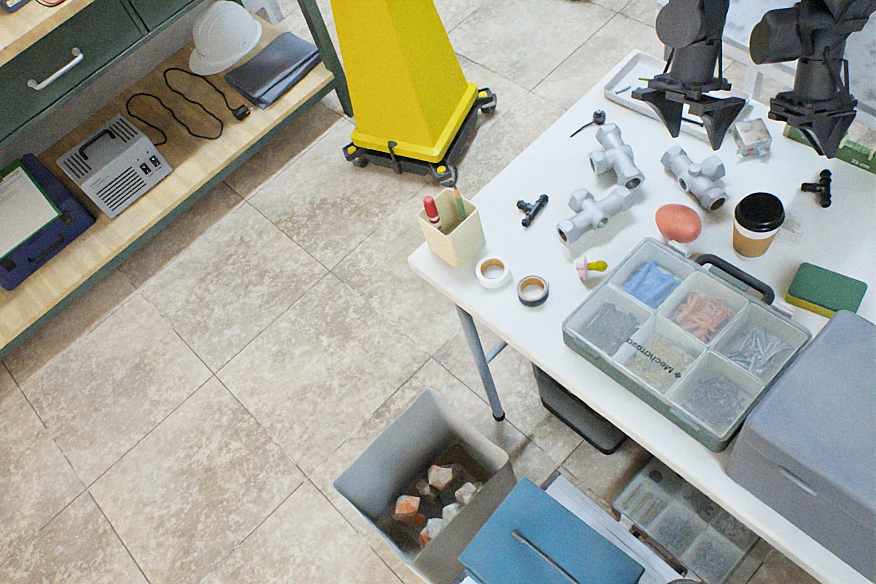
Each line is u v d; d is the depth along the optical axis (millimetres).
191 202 2244
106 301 2315
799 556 886
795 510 863
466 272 1206
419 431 1647
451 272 1212
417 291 2080
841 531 812
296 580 1723
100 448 2032
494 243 1224
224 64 2484
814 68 1015
